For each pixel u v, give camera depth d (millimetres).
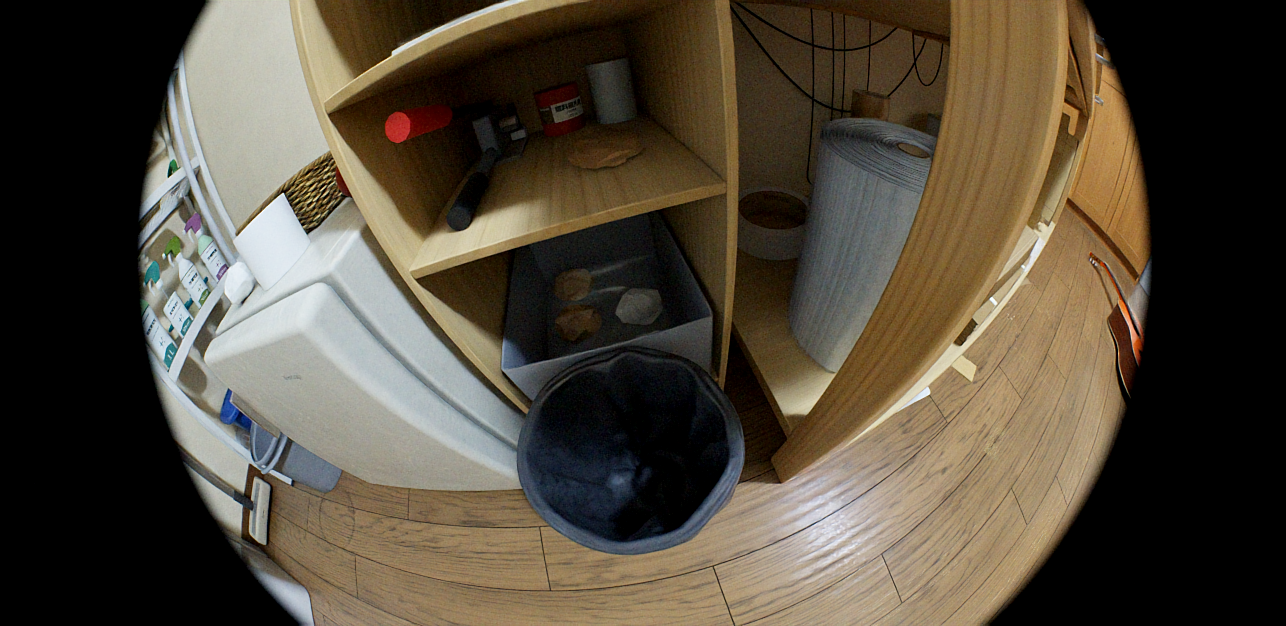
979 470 240
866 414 184
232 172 279
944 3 140
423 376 267
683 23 227
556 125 450
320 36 103
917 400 410
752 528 341
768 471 414
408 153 258
